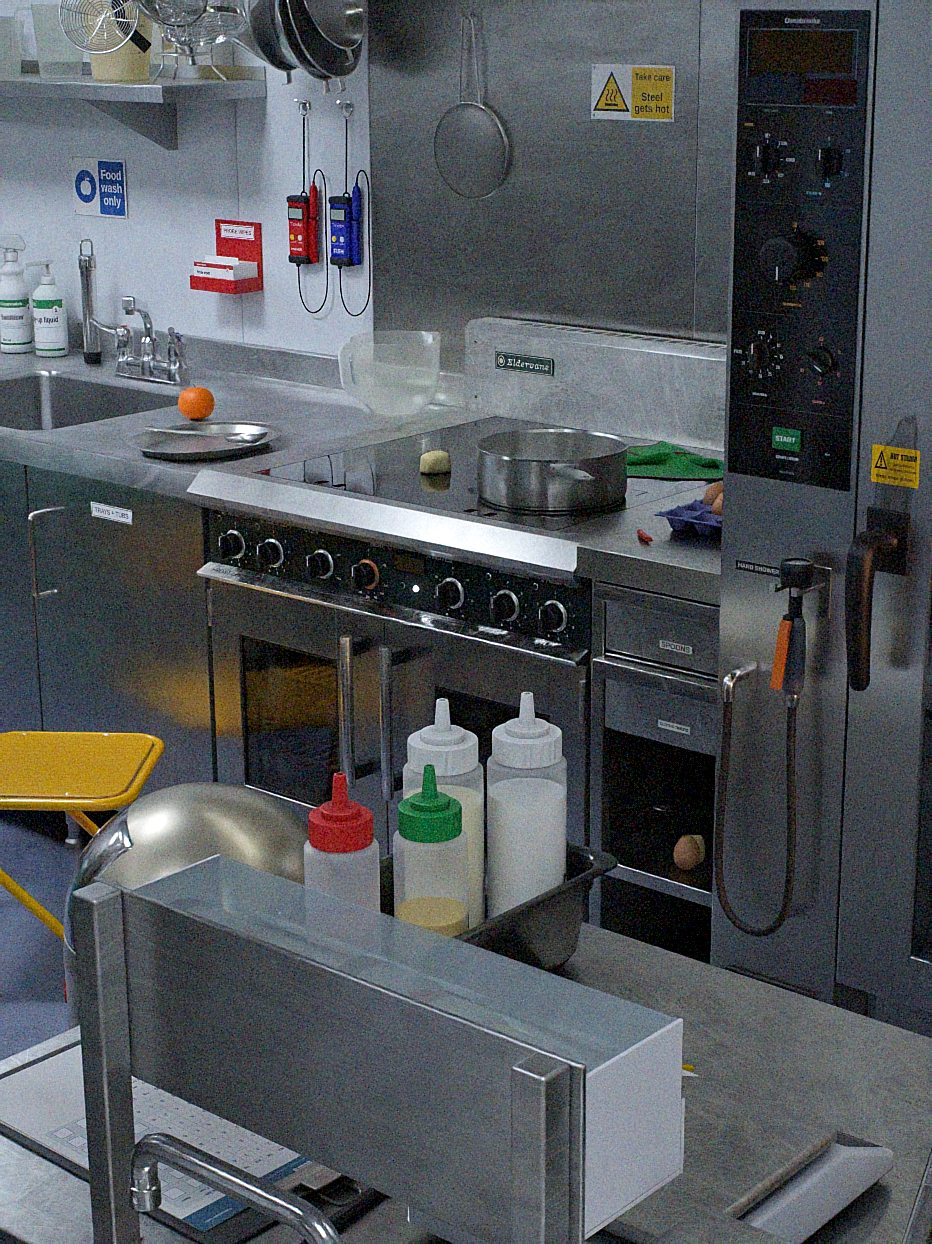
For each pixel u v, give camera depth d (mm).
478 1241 1530
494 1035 1253
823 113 2806
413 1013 1294
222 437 4394
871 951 3041
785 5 2813
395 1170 1335
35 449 4342
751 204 2907
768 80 2848
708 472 3942
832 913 3077
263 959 1375
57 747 4148
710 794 3863
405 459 4079
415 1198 1329
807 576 2923
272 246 4959
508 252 4509
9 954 4149
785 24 2815
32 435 4397
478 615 3653
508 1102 1257
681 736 3386
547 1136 1212
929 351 2780
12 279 5384
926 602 2863
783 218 2879
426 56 4539
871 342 2832
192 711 4214
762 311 2932
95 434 4443
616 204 4303
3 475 4446
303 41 4603
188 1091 1456
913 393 2808
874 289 2812
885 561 2885
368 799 3916
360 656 3849
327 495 3808
